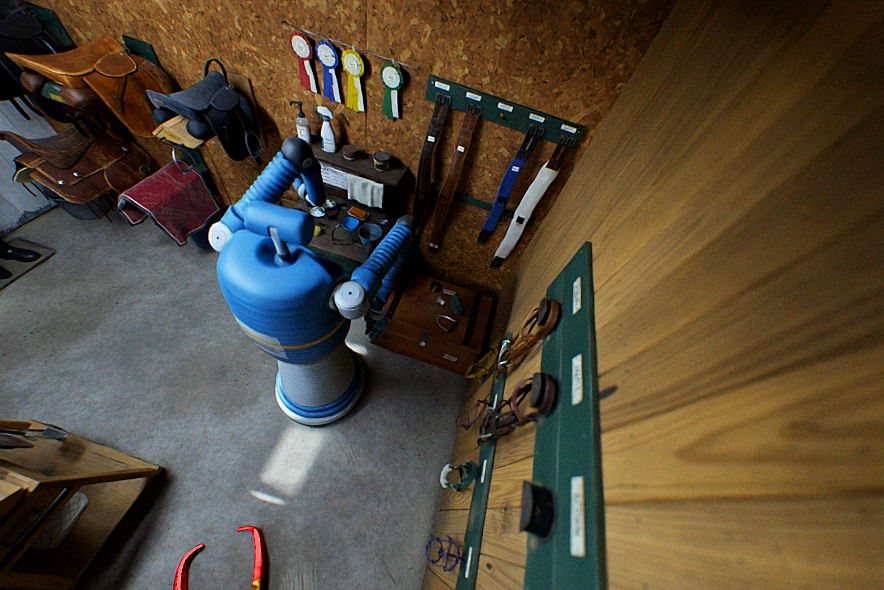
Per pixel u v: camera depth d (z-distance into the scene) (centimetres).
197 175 226.7
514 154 165.0
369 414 220.9
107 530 151.4
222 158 225.7
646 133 96.7
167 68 183.4
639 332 67.8
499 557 95.2
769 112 54.3
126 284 242.8
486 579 98.7
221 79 161.8
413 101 158.9
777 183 48.2
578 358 84.6
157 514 170.4
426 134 164.0
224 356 225.3
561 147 152.5
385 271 126.6
